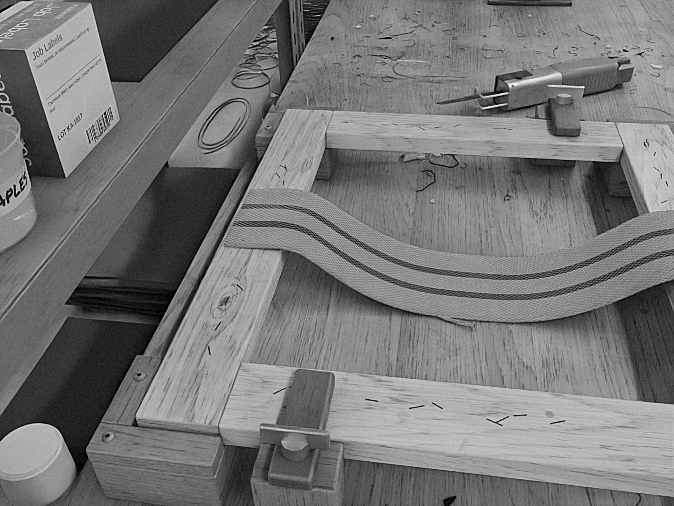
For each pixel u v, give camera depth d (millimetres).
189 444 410
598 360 525
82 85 568
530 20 1162
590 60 905
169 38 813
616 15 1169
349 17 1203
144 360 467
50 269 469
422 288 595
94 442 413
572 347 537
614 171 694
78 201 524
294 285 610
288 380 439
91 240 522
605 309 572
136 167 591
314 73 1003
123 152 586
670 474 375
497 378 514
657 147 671
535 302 572
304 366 530
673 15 1160
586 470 382
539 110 745
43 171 552
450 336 552
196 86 720
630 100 896
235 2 923
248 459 462
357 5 1257
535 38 1091
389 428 406
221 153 1482
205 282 523
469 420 409
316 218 595
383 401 423
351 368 527
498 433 401
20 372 973
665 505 425
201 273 628
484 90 936
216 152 1487
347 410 418
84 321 973
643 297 583
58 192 536
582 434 398
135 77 719
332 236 592
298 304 589
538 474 391
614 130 703
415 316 572
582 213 688
